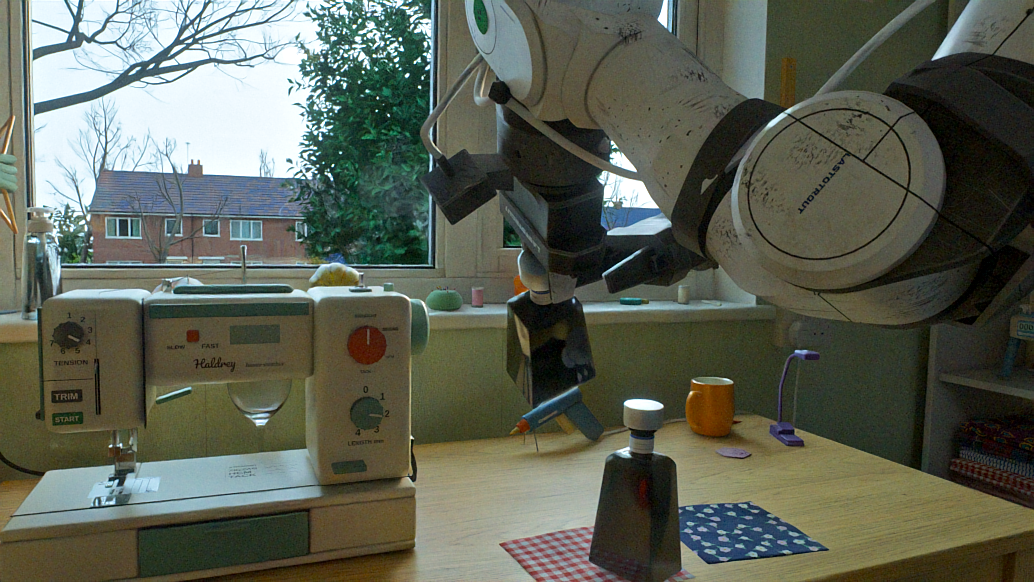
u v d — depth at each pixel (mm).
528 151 501
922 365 1781
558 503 922
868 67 1639
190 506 694
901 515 897
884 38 375
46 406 663
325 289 817
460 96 1436
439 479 1006
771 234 273
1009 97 234
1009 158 234
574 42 385
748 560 764
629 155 381
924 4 360
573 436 1240
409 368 776
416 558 755
